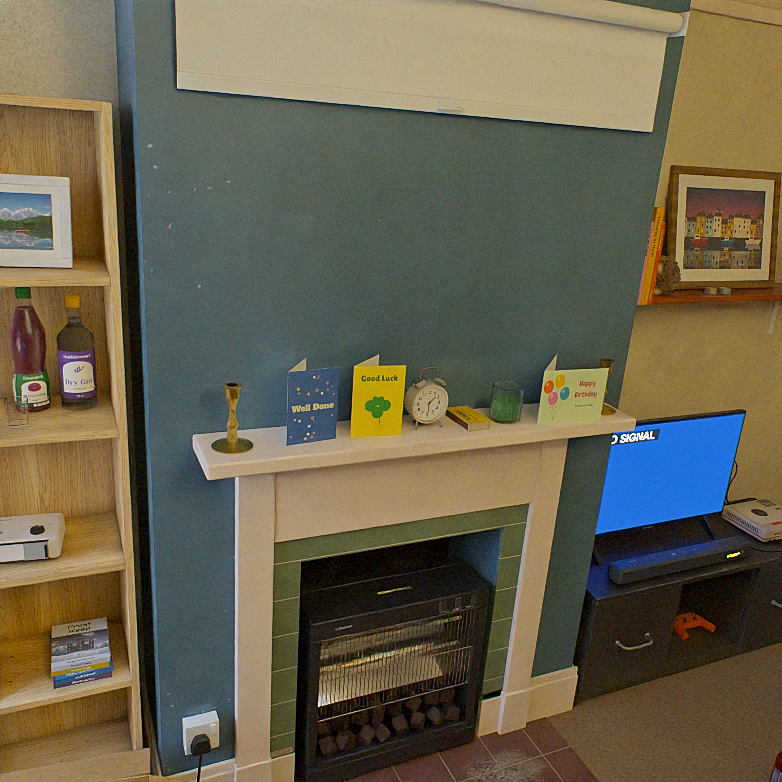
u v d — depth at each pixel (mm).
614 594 2379
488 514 2082
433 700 2275
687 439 2626
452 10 1576
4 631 1988
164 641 1805
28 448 1860
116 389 1636
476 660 2234
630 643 2506
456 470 1967
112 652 1982
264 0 1421
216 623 1849
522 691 2348
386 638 2243
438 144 1677
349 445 1664
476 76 1642
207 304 1582
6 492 1873
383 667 2099
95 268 1633
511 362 1958
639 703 2563
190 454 1676
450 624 2332
